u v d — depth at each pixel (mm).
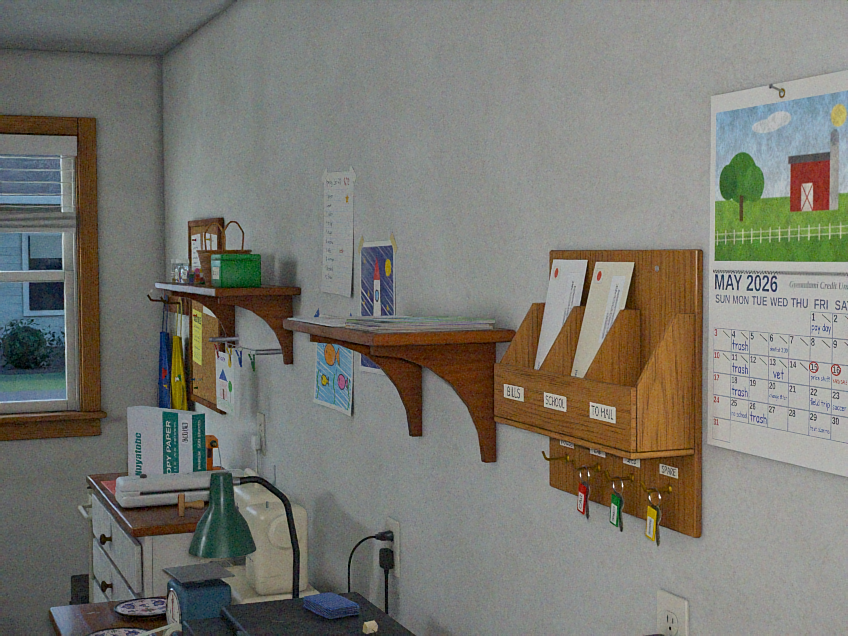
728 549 1610
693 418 1648
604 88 1863
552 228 2021
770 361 1512
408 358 2162
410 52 2556
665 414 1632
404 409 2633
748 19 1547
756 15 1532
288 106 3352
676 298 1682
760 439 1532
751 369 1546
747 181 1547
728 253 1585
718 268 1604
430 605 2528
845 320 1391
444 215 2417
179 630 2640
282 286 3361
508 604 2201
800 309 1460
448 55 2382
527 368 1881
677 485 1690
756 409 1538
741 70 1562
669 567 1735
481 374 2213
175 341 4618
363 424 2868
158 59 4906
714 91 1614
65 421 4826
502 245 2189
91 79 4819
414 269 2564
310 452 3245
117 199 4874
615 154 1839
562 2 1973
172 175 4772
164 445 3644
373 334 2059
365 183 2818
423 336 2084
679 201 1692
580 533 1961
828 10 1414
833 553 1428
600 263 1858
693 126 1658
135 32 4368
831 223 1409
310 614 2358
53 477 4833
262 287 3278
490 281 2237
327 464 3118
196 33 4341
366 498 2861
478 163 2271
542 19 2035
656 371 1625
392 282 2675
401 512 2662
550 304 1975
